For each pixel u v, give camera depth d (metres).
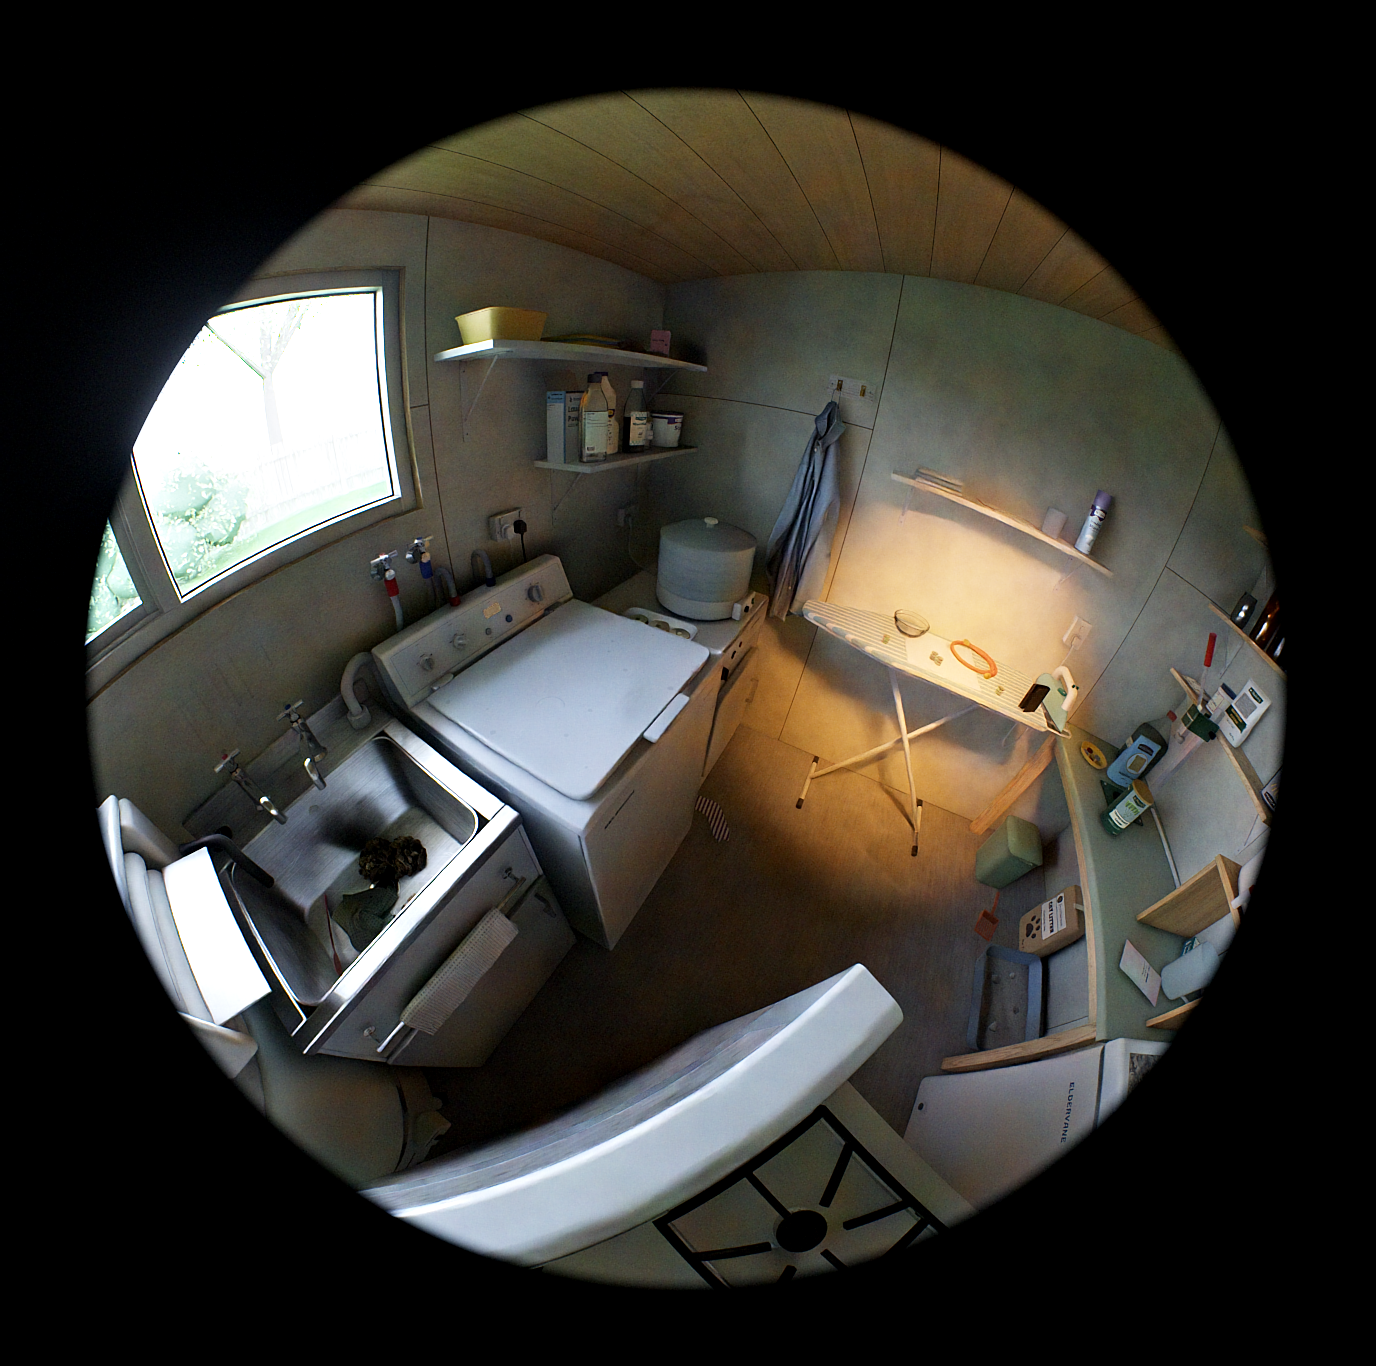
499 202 0.406
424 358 0.594
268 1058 0.252
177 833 0.391
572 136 0.252
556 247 0.663
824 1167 0.275
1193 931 0.475
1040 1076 0.454
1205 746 0.717
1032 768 1.368
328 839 0.649
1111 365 0.564
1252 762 0.476
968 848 1.630
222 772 0.496
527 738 0.742
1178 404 0.475
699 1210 0.234
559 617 1.073
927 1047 0.960
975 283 0.651
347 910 0.609
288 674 0.615
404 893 0.691
